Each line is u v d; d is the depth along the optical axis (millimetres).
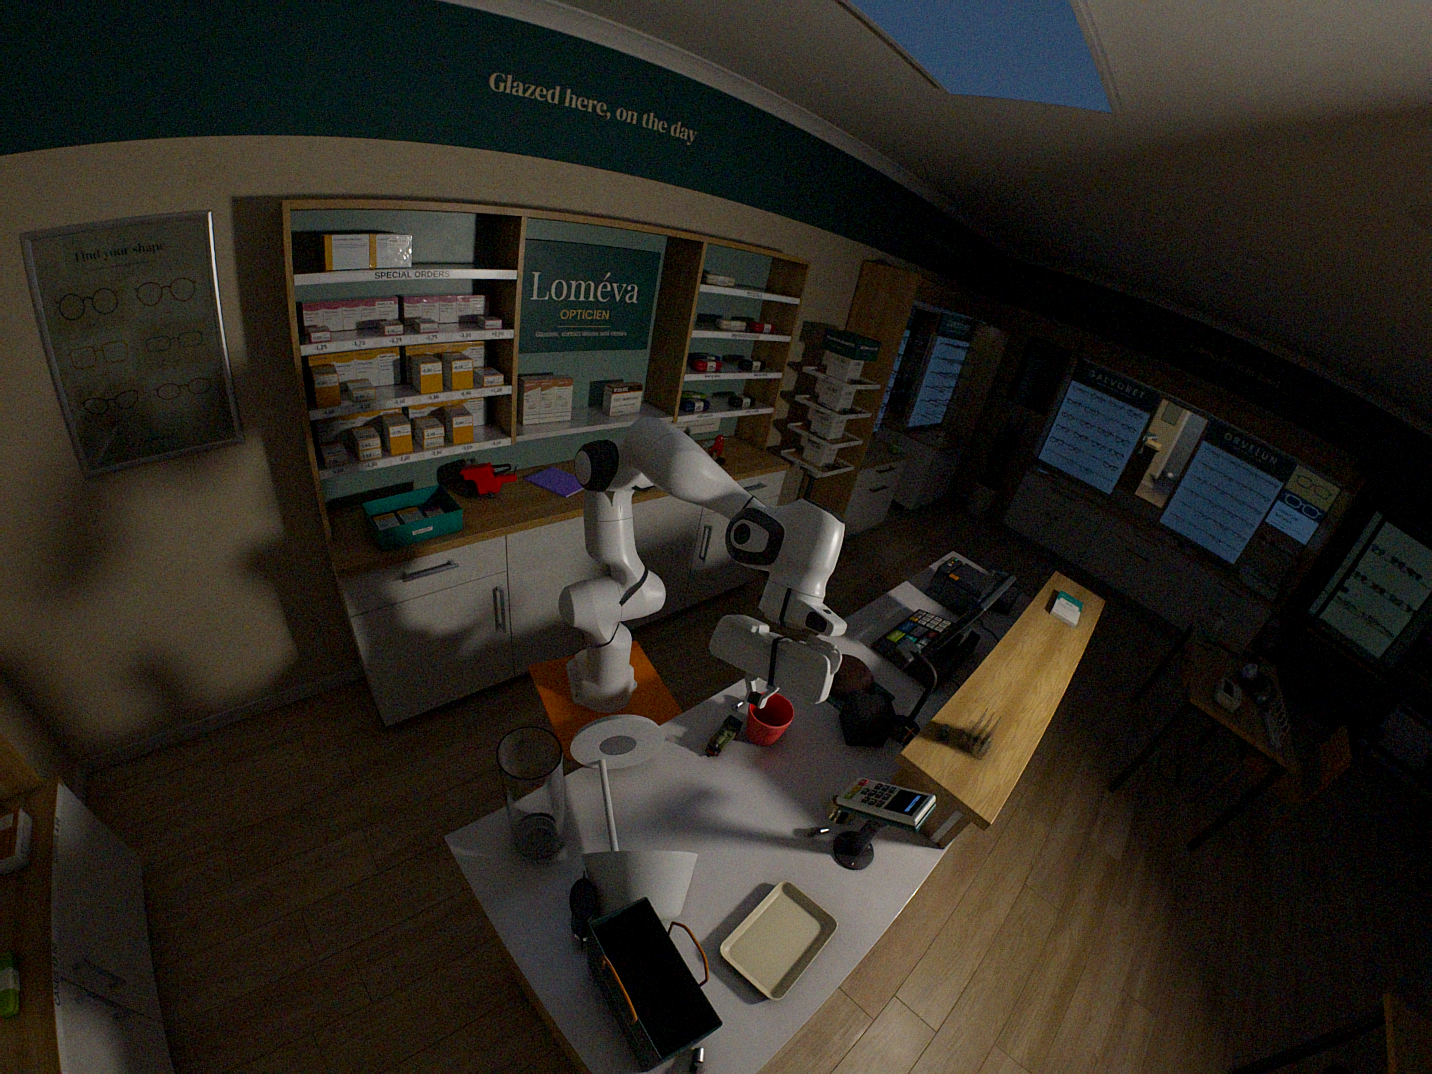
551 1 1151
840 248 2791
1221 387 3352
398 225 1350
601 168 1691
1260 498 3189
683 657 2693
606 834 929
